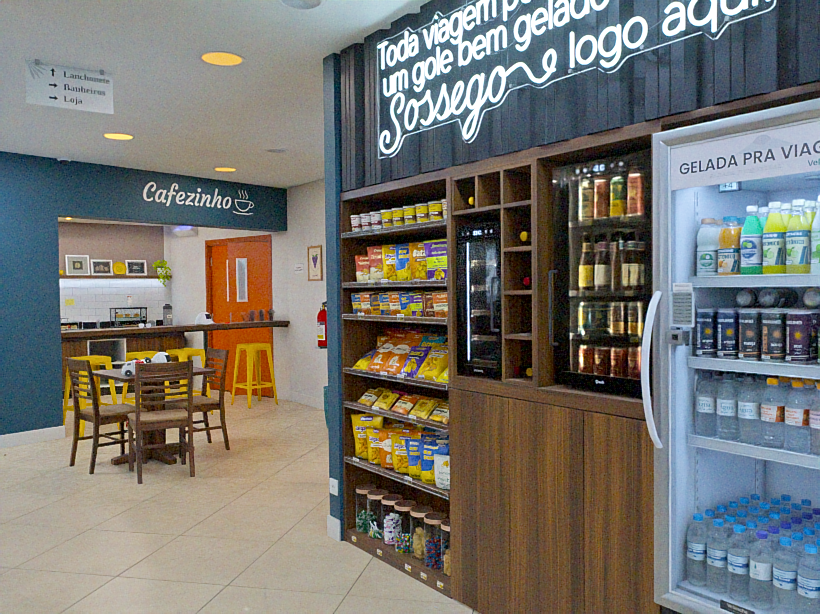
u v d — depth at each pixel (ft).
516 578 9.405
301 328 29.019
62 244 32.729
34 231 22.024
